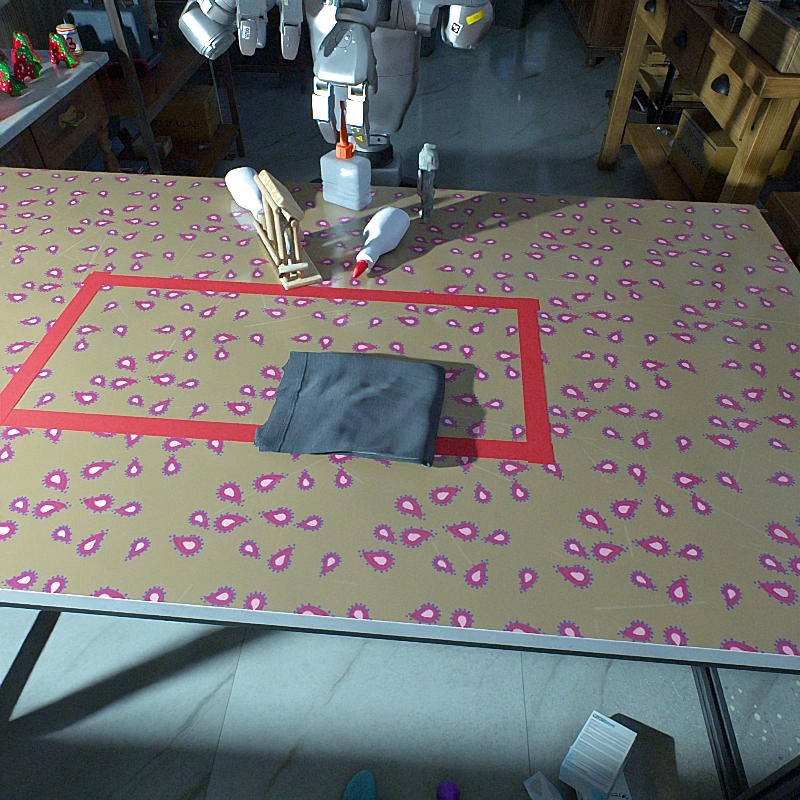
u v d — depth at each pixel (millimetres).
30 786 1155
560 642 551
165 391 751
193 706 1258
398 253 977
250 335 829
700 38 1909
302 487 652
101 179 1144
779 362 804
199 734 1221
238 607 557
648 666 1327
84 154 2648
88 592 565
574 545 606
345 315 862
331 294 897
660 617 555
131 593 565
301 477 661
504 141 3261
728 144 2213
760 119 1540
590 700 1276
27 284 905
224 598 563
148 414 724
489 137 3296
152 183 1135
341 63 892
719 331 848
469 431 711
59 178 1144
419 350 811
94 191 1110
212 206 1077
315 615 554
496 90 3801
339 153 1018
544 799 1069
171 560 589
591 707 1266
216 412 727
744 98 1617
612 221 1058
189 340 820
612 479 665
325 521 622
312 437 688
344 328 842
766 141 1564
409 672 1311
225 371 778
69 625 1374
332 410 710
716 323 860
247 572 581
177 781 1163
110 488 648
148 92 2142
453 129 3365
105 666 1312
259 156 3093
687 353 814
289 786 1160
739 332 847
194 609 564
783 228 1487
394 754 1200
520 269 950
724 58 1641
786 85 1435
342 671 1311
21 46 1582
